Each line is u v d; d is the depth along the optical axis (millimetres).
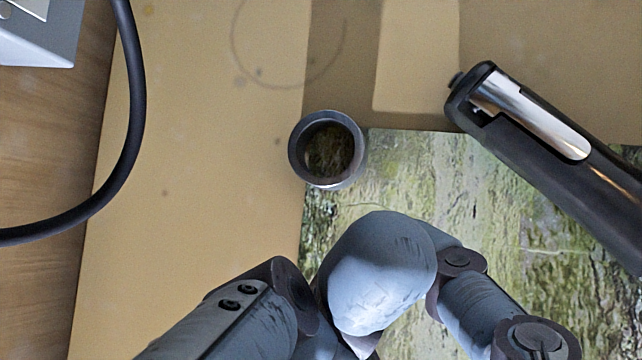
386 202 245
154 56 282
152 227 270
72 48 221
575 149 194
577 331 221
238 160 265
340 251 100
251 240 258
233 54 272
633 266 197
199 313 76
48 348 281
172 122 275
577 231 225
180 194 269
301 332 92
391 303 95
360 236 96
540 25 241
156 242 269
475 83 211
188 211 267
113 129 282
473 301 118
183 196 269
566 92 234
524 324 106
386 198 245
